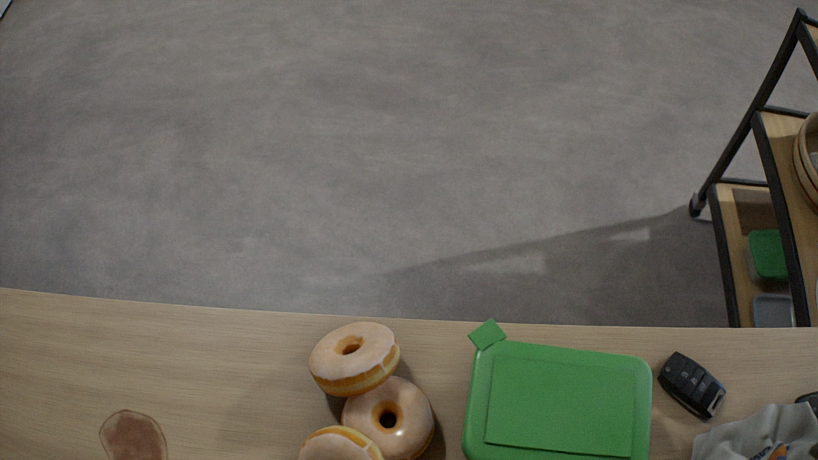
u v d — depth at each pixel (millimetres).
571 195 1809
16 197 1842
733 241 1541
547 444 540
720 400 615
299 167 1864
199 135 1931
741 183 1620
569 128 1924
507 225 1764
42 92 2068
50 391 634
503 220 1772
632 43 2111
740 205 1590
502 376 570
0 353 653
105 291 1679
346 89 2006
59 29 2244
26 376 641
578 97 1985
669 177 1839
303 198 1813
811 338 653
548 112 1954
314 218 1782
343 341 625
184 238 1757
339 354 608
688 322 1619
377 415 600
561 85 2009
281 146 1902
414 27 2140
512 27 2139
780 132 1316
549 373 570
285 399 637
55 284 1690
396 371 650
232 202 1811
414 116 1949
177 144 1917
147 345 663
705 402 611
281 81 2029
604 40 2114
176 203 1813
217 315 680
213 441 615
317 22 2162
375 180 1839
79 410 625
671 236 1743
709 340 658
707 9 2226
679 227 1757
